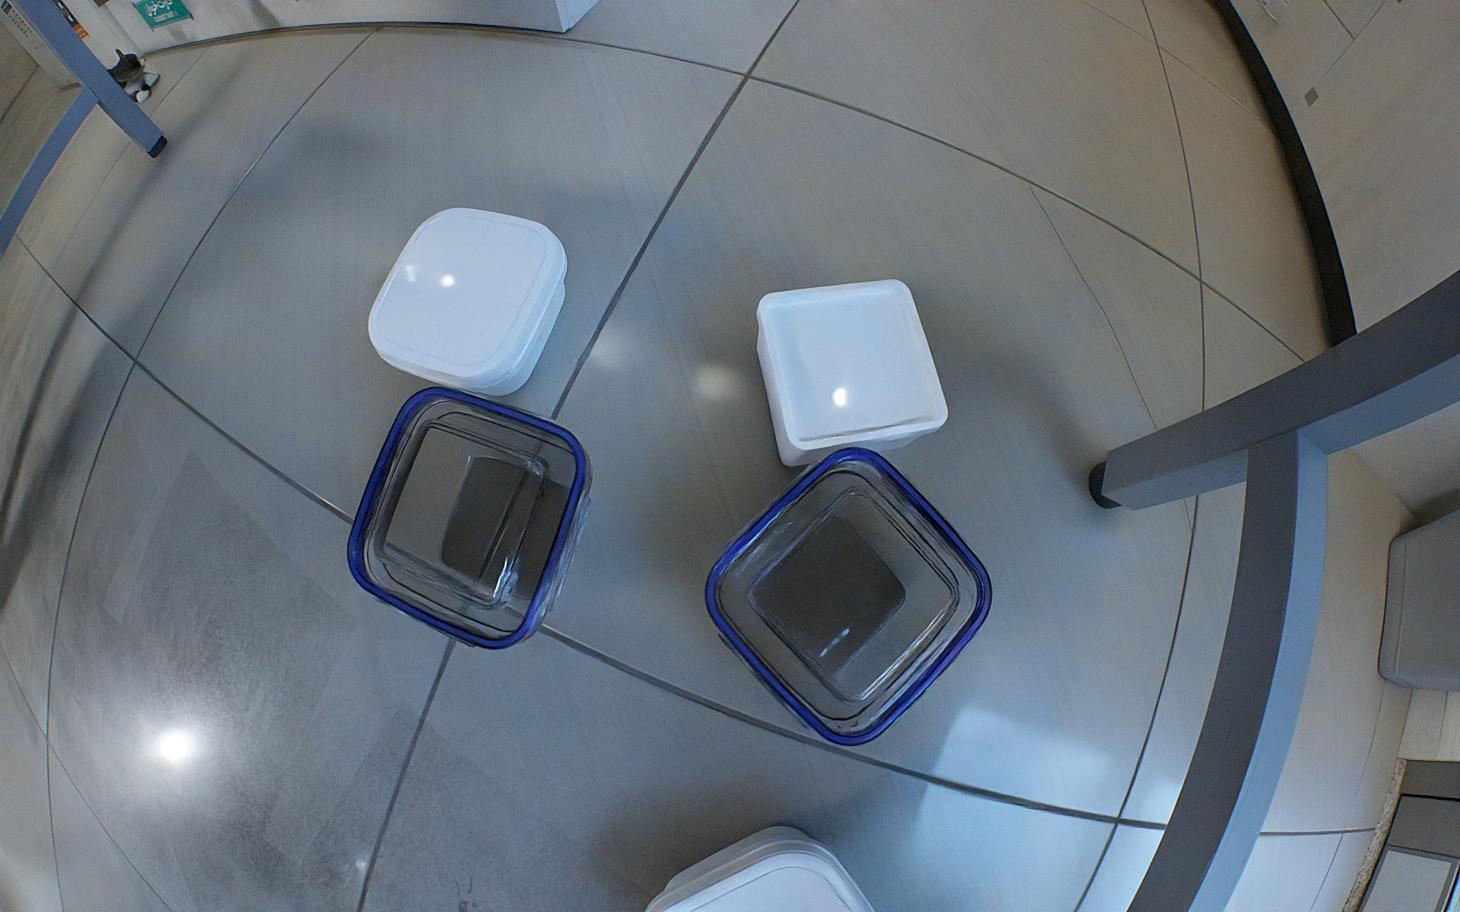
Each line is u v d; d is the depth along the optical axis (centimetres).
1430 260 22.8
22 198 30.5
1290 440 19.9
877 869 33.5
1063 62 57.1
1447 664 19.8
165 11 54.1
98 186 55.2
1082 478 41.6
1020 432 42.6
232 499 40.5
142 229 50.4
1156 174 52.0
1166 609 38.3
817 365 36.7
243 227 49.0
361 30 59.0
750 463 41.8
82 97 33.7
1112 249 48.2
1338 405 16.5
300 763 34.4
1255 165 55.3
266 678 36.3
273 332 45.0
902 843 34.0
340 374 43.7
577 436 42.3
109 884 25.7
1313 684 35.0
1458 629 19.6
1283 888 27.5
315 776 34.3
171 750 33.3
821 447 34.5
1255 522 21.3
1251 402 24.0
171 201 51.4
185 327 45.5
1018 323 45.4
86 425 42.3
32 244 53.7
